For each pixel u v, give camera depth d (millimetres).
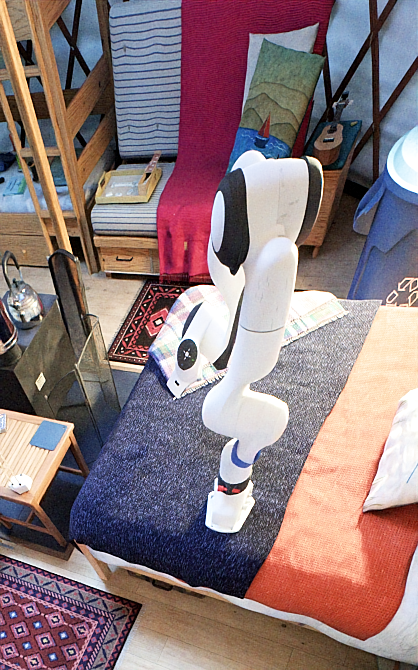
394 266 1449
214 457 1222
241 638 1673
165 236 2118
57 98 1837
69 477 2110
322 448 1159
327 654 1579
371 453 1120
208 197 1968
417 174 1237
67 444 1675
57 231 1692
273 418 781
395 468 994
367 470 1109
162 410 1319
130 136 2130
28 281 2687
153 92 1956
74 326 2048
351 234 2184
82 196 2189
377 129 1960
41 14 1620
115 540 1280
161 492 1227
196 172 2045
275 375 1260
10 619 1941
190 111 1953
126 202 2100
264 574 1113
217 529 1138
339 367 1212
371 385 1185
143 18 1780
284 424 799
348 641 1229
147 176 2088
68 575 1948
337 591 1048
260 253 570
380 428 1136
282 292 595
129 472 1275
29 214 2394
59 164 2368
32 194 2249
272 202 540
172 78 1891
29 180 2198
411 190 1251
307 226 578
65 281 1878
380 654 1211
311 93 1628
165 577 1437
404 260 1418
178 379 1052
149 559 1272
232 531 1128
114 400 2198
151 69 1896
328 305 1278
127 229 2163
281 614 1282
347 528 1079
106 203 2140
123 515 1236
